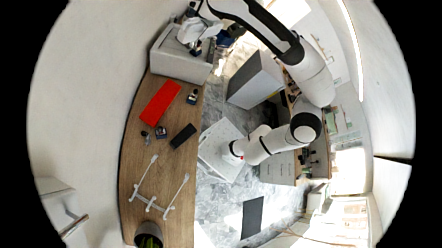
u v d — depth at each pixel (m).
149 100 0.566
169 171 0.526
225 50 2.255
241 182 1.579
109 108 0.295
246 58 2.541
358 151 2.313
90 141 0.194
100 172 0.242
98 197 0.197
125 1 0.121
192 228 0.474
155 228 0.339
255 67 1.250
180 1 0.561
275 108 2.361
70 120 0.105
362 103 2.118
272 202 1.754
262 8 0.127
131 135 0.476
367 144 1.961
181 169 0.558
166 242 0.376
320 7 1.047
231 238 1.225
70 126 0.106
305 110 0.266
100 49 0.147
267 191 1.762
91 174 0.185
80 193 0.111
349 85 2.859
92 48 0.115
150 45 0.508
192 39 0.311
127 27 0.215
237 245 1.214
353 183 2.151
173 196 0.494
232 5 0.137
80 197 0.106
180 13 0.773
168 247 0.366
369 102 1.339
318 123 0.233
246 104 1.825
